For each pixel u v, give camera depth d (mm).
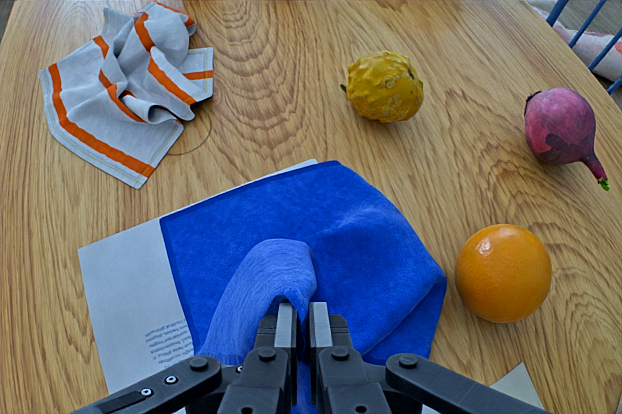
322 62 386
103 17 427
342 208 304
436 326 266
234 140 338
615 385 239
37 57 396
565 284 280
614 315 266
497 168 331
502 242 229
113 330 258
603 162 340
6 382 232
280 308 138
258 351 103
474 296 233
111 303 267
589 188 325
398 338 251
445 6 445
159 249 288
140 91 353
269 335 125
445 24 426
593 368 246
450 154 336
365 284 264
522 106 369
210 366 97
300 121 349
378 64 291
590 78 401
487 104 367
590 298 274
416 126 350
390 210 289
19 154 329
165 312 266
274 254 207
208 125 345
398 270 263
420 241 278
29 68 387
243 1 436
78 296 268
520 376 246
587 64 1427
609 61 1367
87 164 324
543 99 300
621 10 1848
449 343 260
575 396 237
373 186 319
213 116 350
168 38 357
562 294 276
